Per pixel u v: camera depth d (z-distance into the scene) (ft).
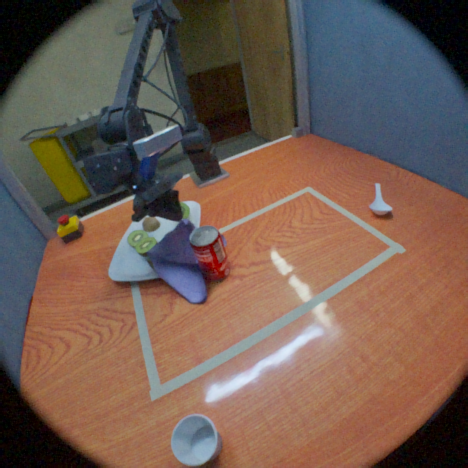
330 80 2.771
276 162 3.034
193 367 1.315
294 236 1.959
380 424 0.928
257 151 3.413
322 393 1.093
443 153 1.944
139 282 1.902
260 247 1.938
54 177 7.172
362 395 1.043
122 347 1.484
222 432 1.043
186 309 1.625
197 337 1.453
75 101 7.572
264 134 10.216
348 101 2.664
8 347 1.427
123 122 1.339
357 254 1.693
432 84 1.735
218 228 2.235
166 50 2.072
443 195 1.971
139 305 1.723
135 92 1.521
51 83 6.927
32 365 1.457
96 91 7.684
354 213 2.028
